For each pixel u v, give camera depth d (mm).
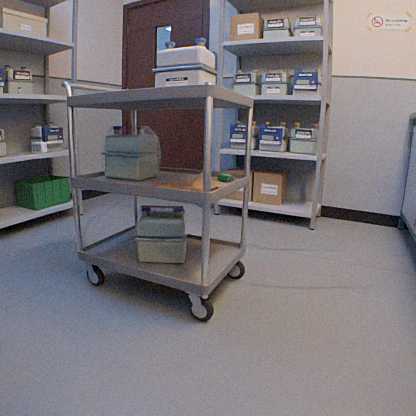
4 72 1686
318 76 2000
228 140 2722
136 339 989
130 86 3080
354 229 2167
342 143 2278
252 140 2336
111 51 2883
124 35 2952
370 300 1223
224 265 1238
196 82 1025
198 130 2837
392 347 920
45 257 1588
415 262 1583
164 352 933
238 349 954
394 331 1003
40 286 1285
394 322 1057
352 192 2327
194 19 2584
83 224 2167
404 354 879
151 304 1206
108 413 687
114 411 695
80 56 2556
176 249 1219
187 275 1147
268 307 1198
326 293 1295
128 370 845
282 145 2239
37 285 1292
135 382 801
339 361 879
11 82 1784
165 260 1231
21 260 1532
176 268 1203
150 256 1225
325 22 1763
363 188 2279
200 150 2875
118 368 850
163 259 1230
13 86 1803
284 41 1924
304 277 1447
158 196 1021
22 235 1900
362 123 2171
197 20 2574
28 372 789
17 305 1124
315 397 746
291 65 2312
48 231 1996
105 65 2852
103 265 1224
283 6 2185
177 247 1216
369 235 2038
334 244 1873
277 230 2130
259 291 1322
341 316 1120
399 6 1824
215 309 1184
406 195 1999
